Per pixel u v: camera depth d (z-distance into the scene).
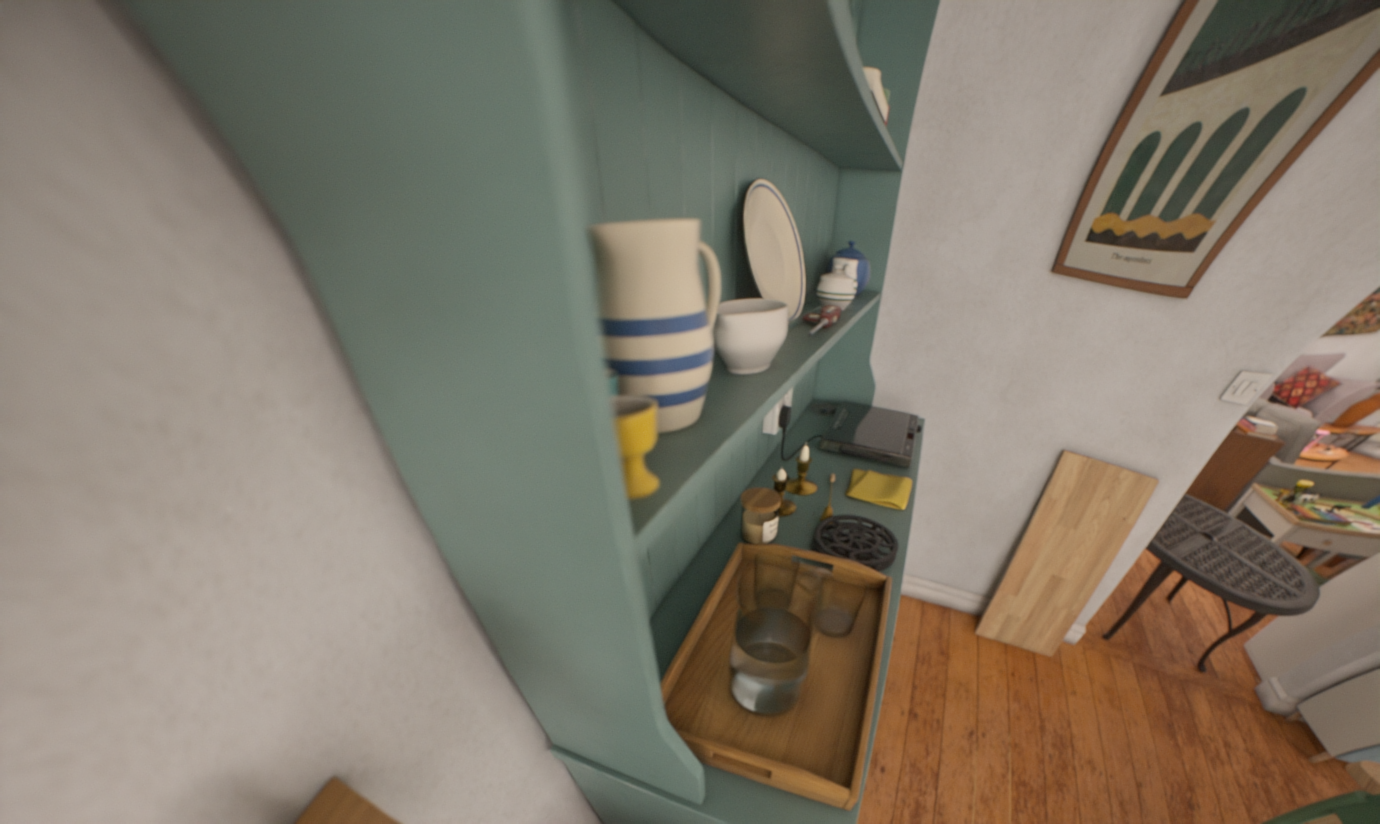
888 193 0.977
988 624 1.969
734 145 0.499
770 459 1.183
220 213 0.165
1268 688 1.716
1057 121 0.857
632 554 0.281
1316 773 1.485
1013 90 0.850
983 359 1.348
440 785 0.447
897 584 0.836
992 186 0.983
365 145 0.135
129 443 0.160
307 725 0.291
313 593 0.272
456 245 0.156
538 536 0.286
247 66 0.134
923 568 2.067
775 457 1.192
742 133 0.504
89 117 0.144
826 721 0.626
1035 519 1.612
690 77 0.373
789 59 0.349
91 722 0.171
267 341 0.193
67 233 0.143
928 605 2.162
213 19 0.130
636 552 0.294
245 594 0.227
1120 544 1.519
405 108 0.123
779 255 0.739
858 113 0.494
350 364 0.242
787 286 0.782
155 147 0.153
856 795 0.522
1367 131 0.785
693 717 0.631
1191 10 0.746
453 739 0.450
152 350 0.159
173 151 0.155
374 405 0.248
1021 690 1.815
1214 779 1.494
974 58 0.840
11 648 0.151
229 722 0.233
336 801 0.304
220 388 0.182
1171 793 1.470
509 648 0.434
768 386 0.497
